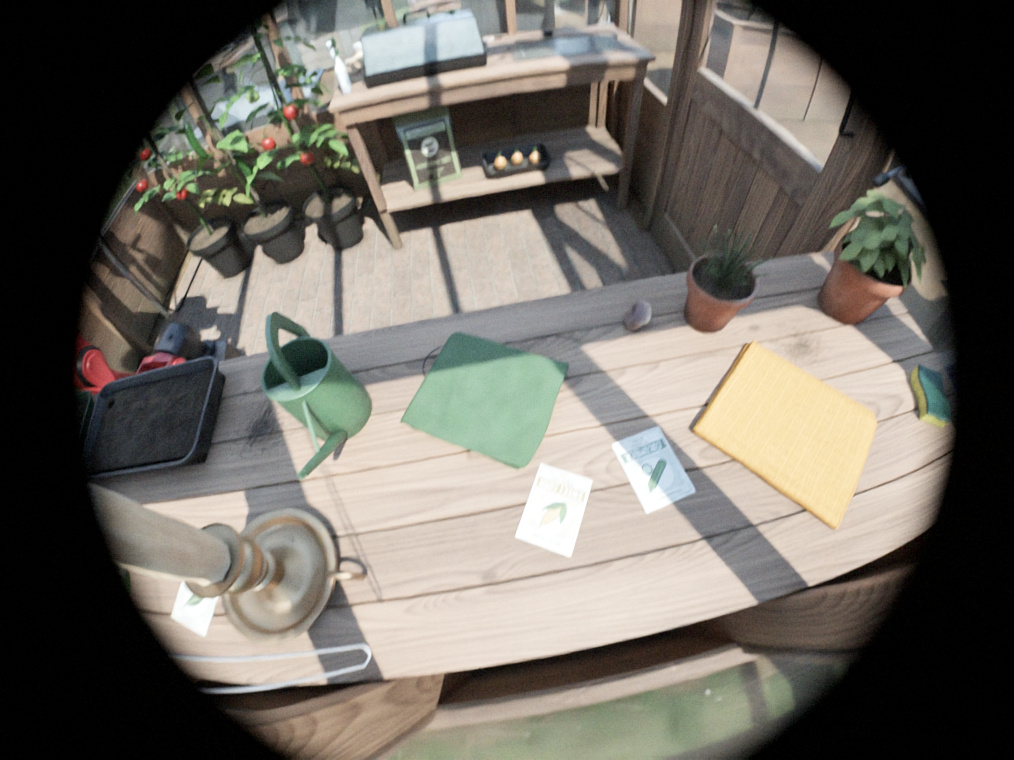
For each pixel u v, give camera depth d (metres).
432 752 0.983
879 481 0.531
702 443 0.595
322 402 0.556
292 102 1.573
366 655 0.478
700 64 1.280
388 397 0.688
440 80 1.469
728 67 2.302
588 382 0.670
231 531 0.418
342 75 1.433
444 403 0.646
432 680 0.623
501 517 0.563
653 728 0.975
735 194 1.295
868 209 0.532
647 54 1.487
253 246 2.308
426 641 0.484
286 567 0.510
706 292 0.631
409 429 0.651
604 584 0.505
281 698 0.787
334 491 0.603
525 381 0.655
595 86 2.110
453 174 1.974
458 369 0.677
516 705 0.601
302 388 0.532
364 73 1.470
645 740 0.959
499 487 0.587
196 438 0.612
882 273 0.560
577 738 0.981
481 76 1.454
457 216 2.246
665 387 0.653
